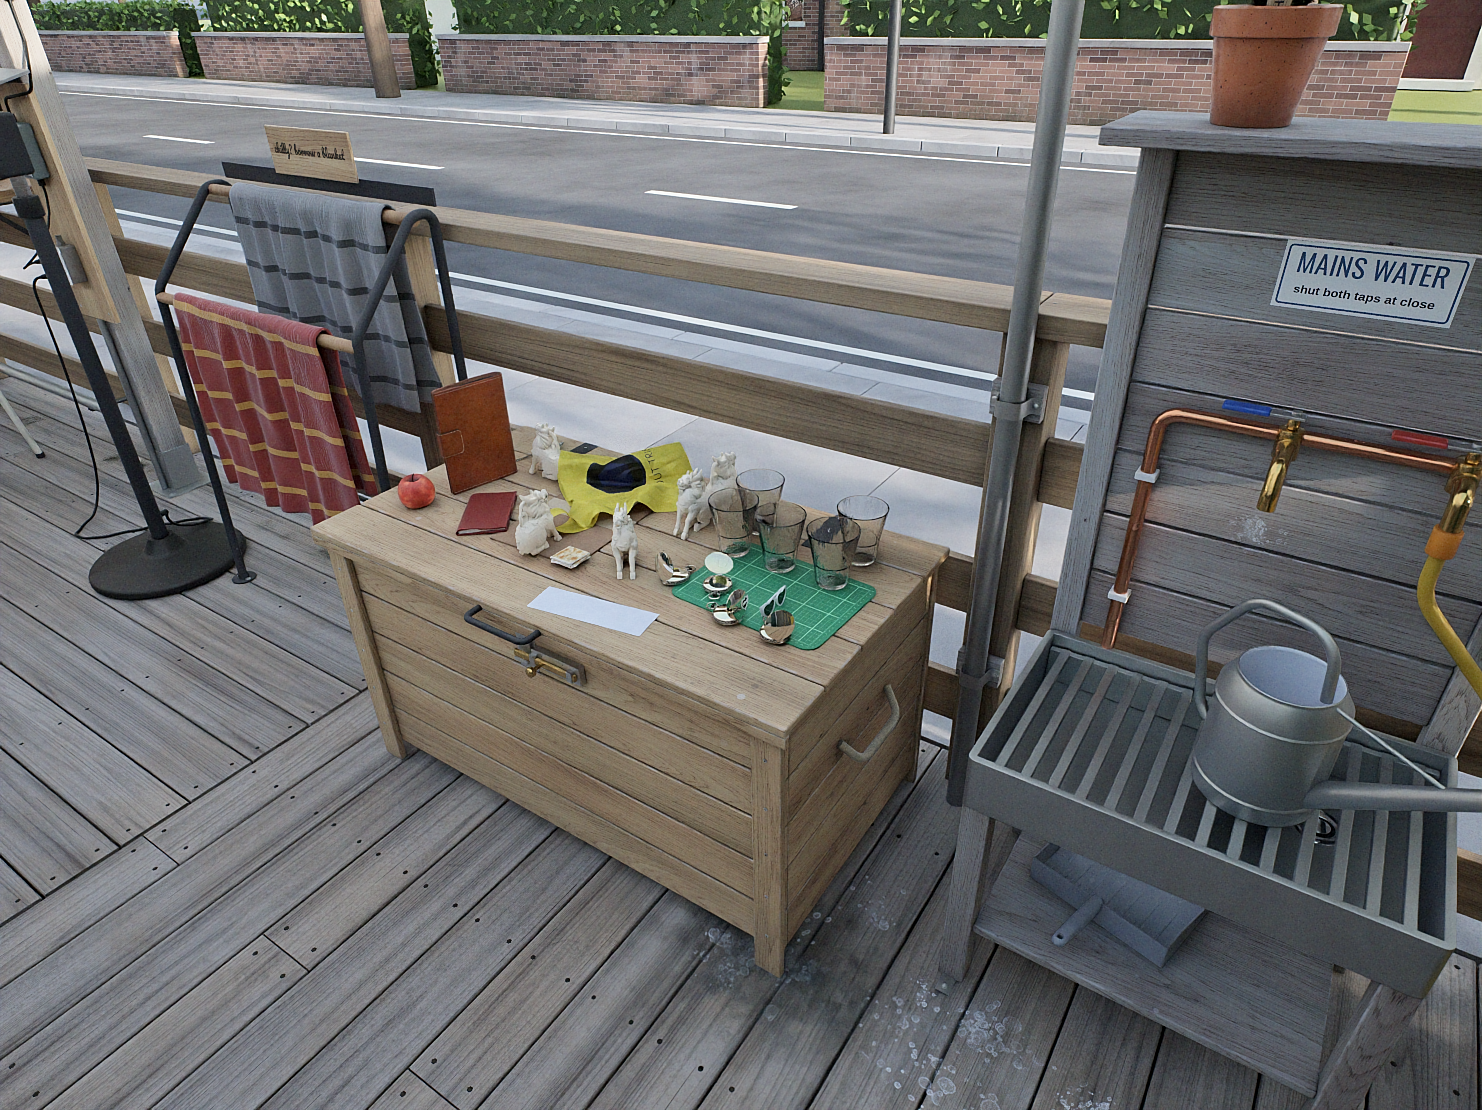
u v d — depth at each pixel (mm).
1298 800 1237
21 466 3493
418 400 2284
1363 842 1323
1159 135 1082
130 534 3032
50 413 3942
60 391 3321
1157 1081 1466
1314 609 1381
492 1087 1477
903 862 1842
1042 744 1411
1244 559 1406
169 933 1733
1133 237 1279
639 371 2042
